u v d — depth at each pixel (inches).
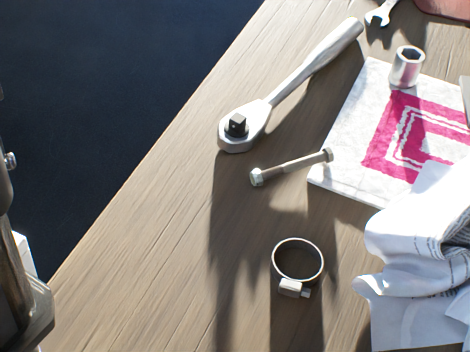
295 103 25.44
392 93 26.06
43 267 59.98
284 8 29.82
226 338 18.41
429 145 24.19
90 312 18.61
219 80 26.00
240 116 22.78
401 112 25.33
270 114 24.15
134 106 75.61
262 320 18.89
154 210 21.30
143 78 79.10
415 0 30.95
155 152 23.06
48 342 17.89
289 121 24.71
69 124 72.77
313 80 26.49
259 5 91.76
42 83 77.01
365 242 20.36
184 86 78.72
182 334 18.38
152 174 22.35
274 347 18.34
